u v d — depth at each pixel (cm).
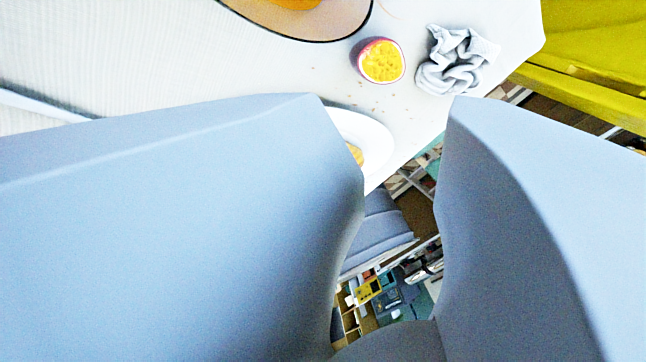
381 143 31.1
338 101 22.4
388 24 18.1
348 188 6.3
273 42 15.1
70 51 11.1
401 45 20.4
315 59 17.6
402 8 17.5
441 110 33.9
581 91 56.1
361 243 106.3
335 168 5.4
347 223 6.4
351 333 290.9
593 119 149.0
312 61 17.6
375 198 135.8
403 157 41.6
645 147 160.7
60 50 10.9
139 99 14.1
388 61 18.0
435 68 22.0
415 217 222.2
